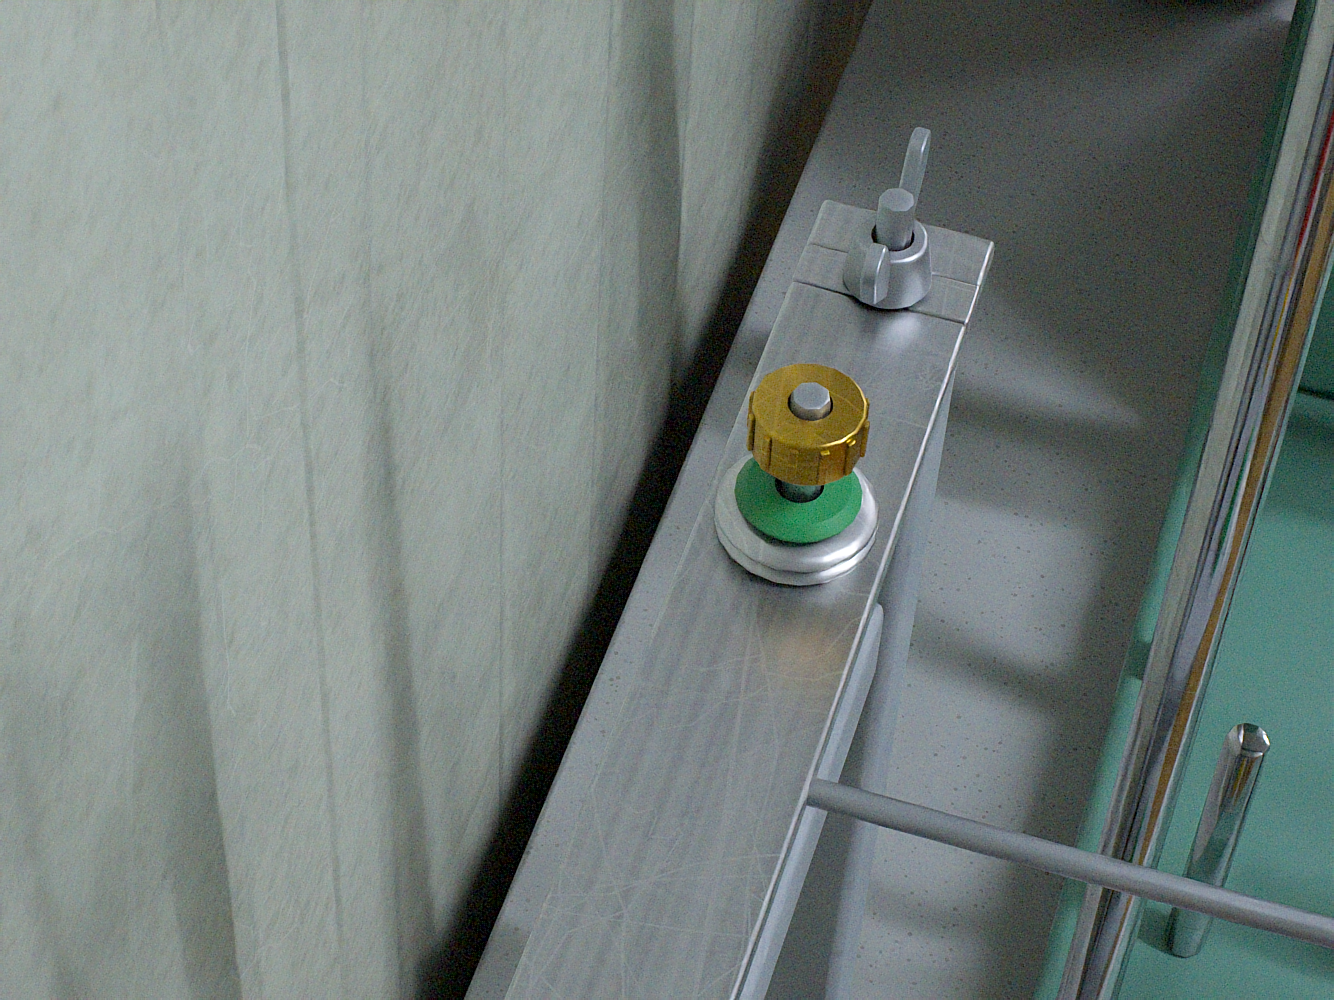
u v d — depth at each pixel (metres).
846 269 0.509
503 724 1.030
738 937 0.429
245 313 0.647
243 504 0.680
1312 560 1.038
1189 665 0.707
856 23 1.405
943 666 1.061
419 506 0.837
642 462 1.155
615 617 1.184
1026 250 1.193
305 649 0.761
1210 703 0.998
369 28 0.682
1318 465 1.066
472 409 0.868
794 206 1.204
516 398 0.919
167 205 0.583
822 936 0.637
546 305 0.927
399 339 0.773
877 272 0.487
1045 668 1.062
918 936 0.990
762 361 0.500
